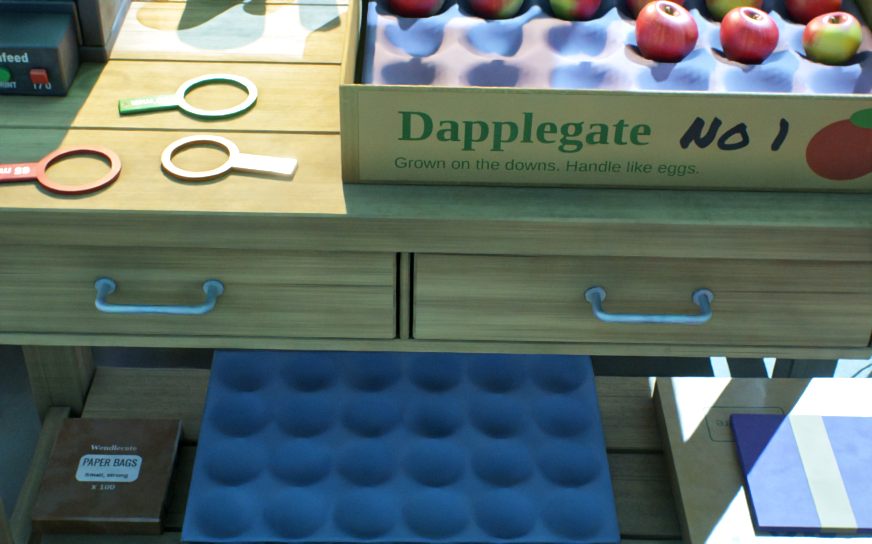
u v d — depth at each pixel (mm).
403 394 1890
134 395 2023
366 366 1957
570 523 1736
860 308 1336
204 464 1777
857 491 1821
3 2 1389
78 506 1797
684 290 1321
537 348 1378
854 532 1775
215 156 1294
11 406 2253
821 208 1245
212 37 1488
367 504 1743
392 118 1212
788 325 1351
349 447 1808
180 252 1293
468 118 1212
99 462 1863
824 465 1858
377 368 1957
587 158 1239
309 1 1565
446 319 1347
